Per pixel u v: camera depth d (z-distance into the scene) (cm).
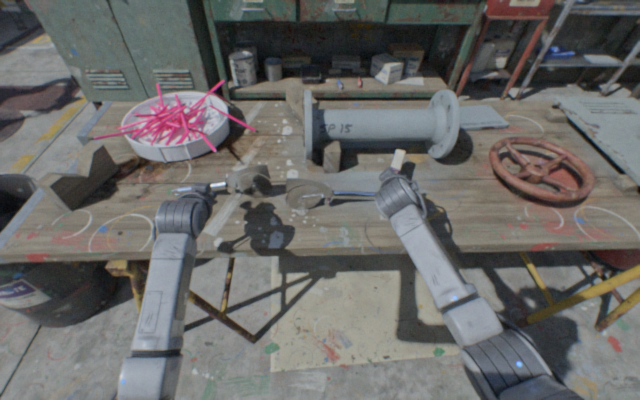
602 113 102.5
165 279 45.3
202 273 148.5
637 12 218.7
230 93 231.9
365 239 71.2
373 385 116.9
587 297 103.6
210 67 236.3
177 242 47.7
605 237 72.8
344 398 113.8
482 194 82.0
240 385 116.2
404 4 189.3
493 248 72.5
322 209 77.4
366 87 236.0
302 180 69.0
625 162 84.7
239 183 75.8
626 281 94.8
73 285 119.1
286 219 74.9
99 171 80.2
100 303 133.9
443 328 132.0
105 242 69.4
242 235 71.4
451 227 74.1
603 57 253.9
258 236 71.3
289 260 154.2
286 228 73.0
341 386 116.5
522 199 81.0
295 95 103.5
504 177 76.4
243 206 77.6
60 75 290.3
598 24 259.3
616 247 74.2
